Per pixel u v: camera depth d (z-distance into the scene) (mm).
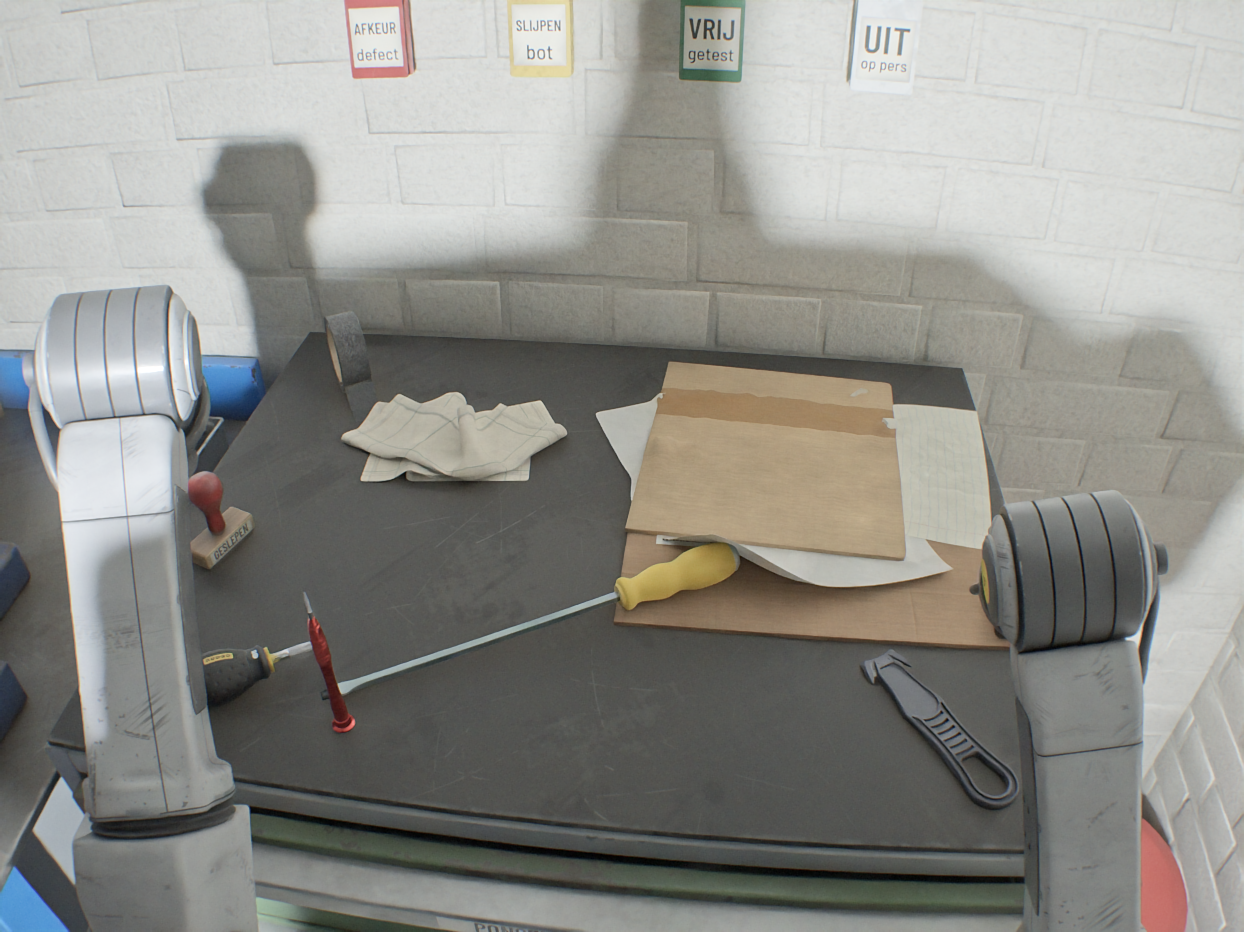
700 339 1039
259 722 644
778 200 933
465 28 860
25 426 1141
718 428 905
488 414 920
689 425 909
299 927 691
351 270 1036
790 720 648
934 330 997
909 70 794
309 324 1080
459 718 651
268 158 959
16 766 738
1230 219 872
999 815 581
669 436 893
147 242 1036
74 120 947
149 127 948
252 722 644
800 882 582
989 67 824
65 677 820
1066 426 1048
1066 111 837
